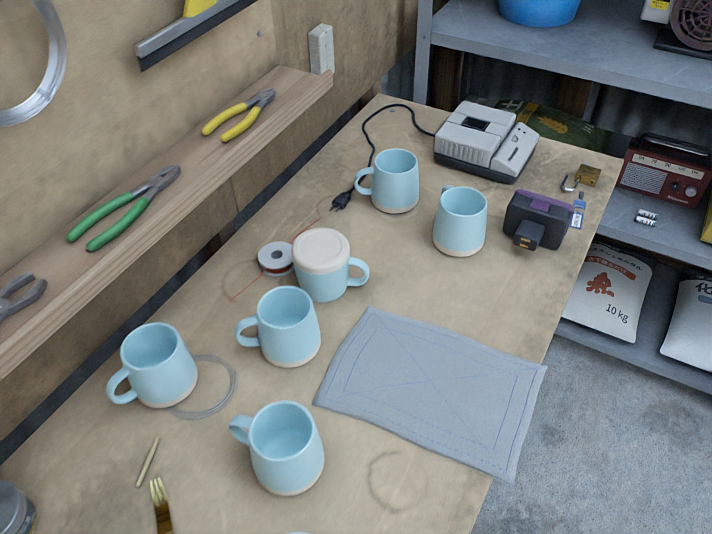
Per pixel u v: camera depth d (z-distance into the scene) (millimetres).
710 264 1392
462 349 903
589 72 1242
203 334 942
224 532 727
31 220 674
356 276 1022
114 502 756
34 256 683
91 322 859
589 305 1775
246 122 847
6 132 609
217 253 1070
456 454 785
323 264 913
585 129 1634
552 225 1011
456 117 1228
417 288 999
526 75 1893
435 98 2016
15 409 788
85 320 847
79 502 757
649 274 1878
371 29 1306
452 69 1910
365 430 818
